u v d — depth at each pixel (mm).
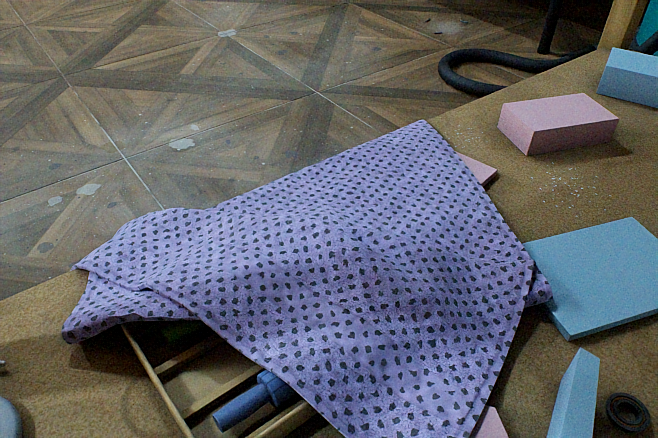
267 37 1487
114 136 1072
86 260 527
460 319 457
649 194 629
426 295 454
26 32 1540
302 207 584
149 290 479
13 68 1340
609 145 715
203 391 421
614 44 966
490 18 1614
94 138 1066
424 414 394
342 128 1093
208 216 560
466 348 441
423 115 1137
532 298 480
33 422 403
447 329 445
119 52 1410
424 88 1237
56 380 432
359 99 1193
